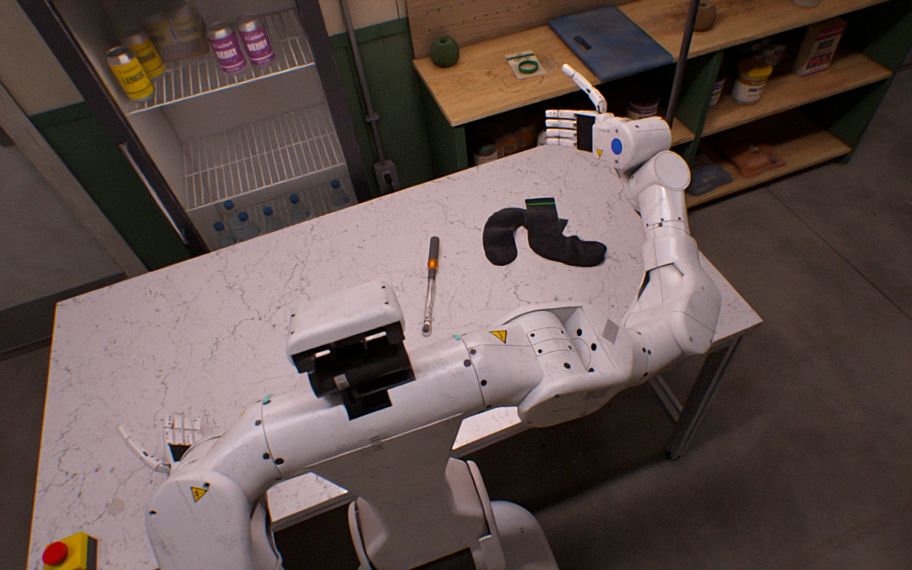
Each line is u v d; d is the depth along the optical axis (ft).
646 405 6.796
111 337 4.714
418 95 7.113
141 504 3.784
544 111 8.003
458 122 5.863
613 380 2.356
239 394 4.265
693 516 5.955
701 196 8.480
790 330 7.278
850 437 6.339
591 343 2.509
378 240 5.168
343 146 5.278
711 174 8.551
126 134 4.481
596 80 6.100
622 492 6.176
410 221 5.290
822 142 9.031
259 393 4.257
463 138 6.074
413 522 2.694
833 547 5.654
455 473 2.951
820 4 6.719
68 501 3.838
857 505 5.883
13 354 8.081
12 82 5.423
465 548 3.138
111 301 4.971
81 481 3.923
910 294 7.470
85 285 7.769
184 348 4.579
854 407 6.555
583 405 2.430
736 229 8.447
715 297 2.972
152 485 3.863
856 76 7.873
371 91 6.845
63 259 7.369
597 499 6.152
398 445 2.237
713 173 8.566
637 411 6.758
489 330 2.367
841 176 8.975
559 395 2.268
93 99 4.210
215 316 4.764
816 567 5.555
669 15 6.836
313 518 6.271
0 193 6.480
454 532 2.903
